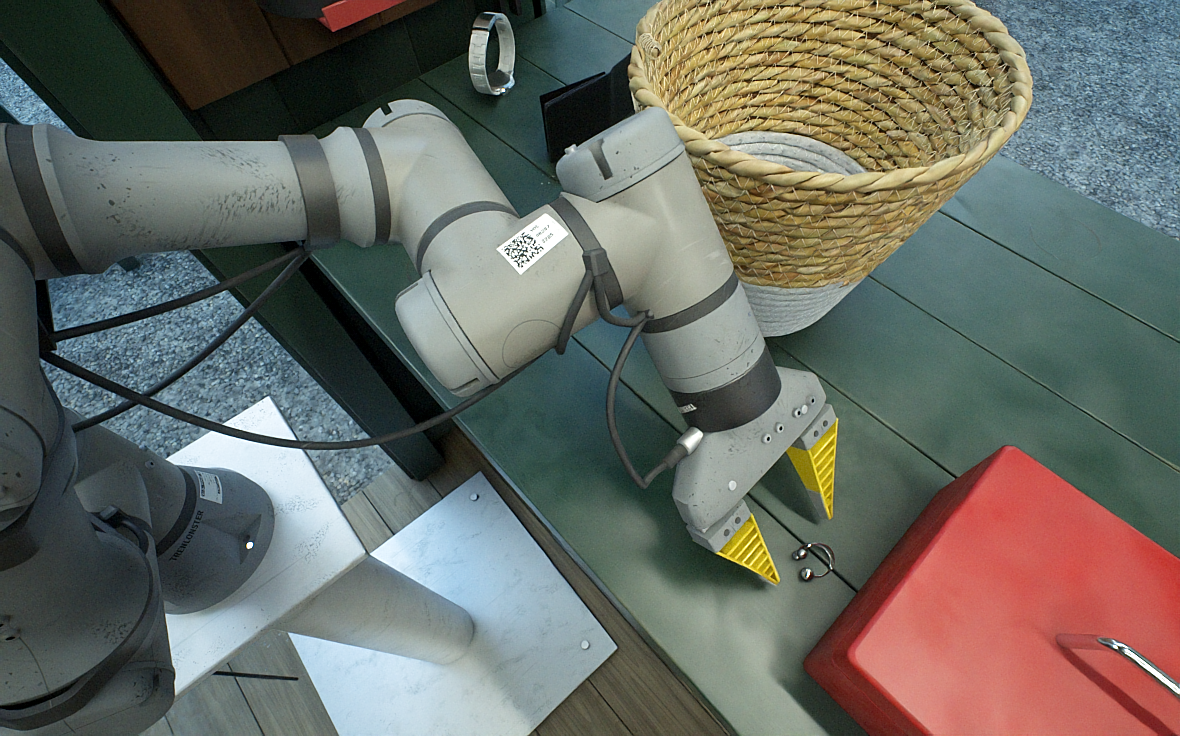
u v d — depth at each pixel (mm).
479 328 251
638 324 285
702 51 440
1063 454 441
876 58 432
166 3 559
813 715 356
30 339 197
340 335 914
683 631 384
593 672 1162
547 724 1117
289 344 881
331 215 280
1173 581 307
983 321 509
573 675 1148
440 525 1319
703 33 428
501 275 251
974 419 459
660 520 424
